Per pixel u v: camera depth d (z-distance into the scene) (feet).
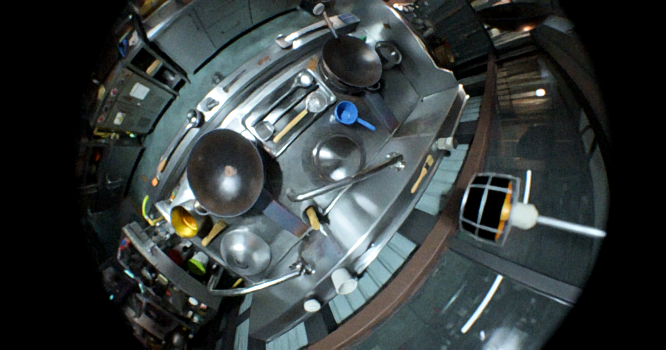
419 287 1.153
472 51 3.795
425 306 4.701
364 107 3.156
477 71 3.485
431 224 1.593
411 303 4.986
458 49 4.274
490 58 2.849
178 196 1.750
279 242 2.617
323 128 2.847
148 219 1.309
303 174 2.755
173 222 1.418
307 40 2.426
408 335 3.808
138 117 1.570
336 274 1.500
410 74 3.416
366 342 4.495
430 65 2.752
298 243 2.532
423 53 2.617
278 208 2.451
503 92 9.571
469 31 3.187
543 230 2.373
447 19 3.451
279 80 2.445
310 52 2.852
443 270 5.672
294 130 2.640
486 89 2.263
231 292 1.088
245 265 2.025
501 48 2.604
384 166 1.790
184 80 2.962
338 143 2.623
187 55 2.162
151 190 1.337
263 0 2.612
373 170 1.709
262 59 2.144
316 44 2.761
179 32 1.318
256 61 2.104
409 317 4.687
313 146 2.797
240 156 2.081
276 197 2.581
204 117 1.840
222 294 1.033
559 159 2.654
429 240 1.419
